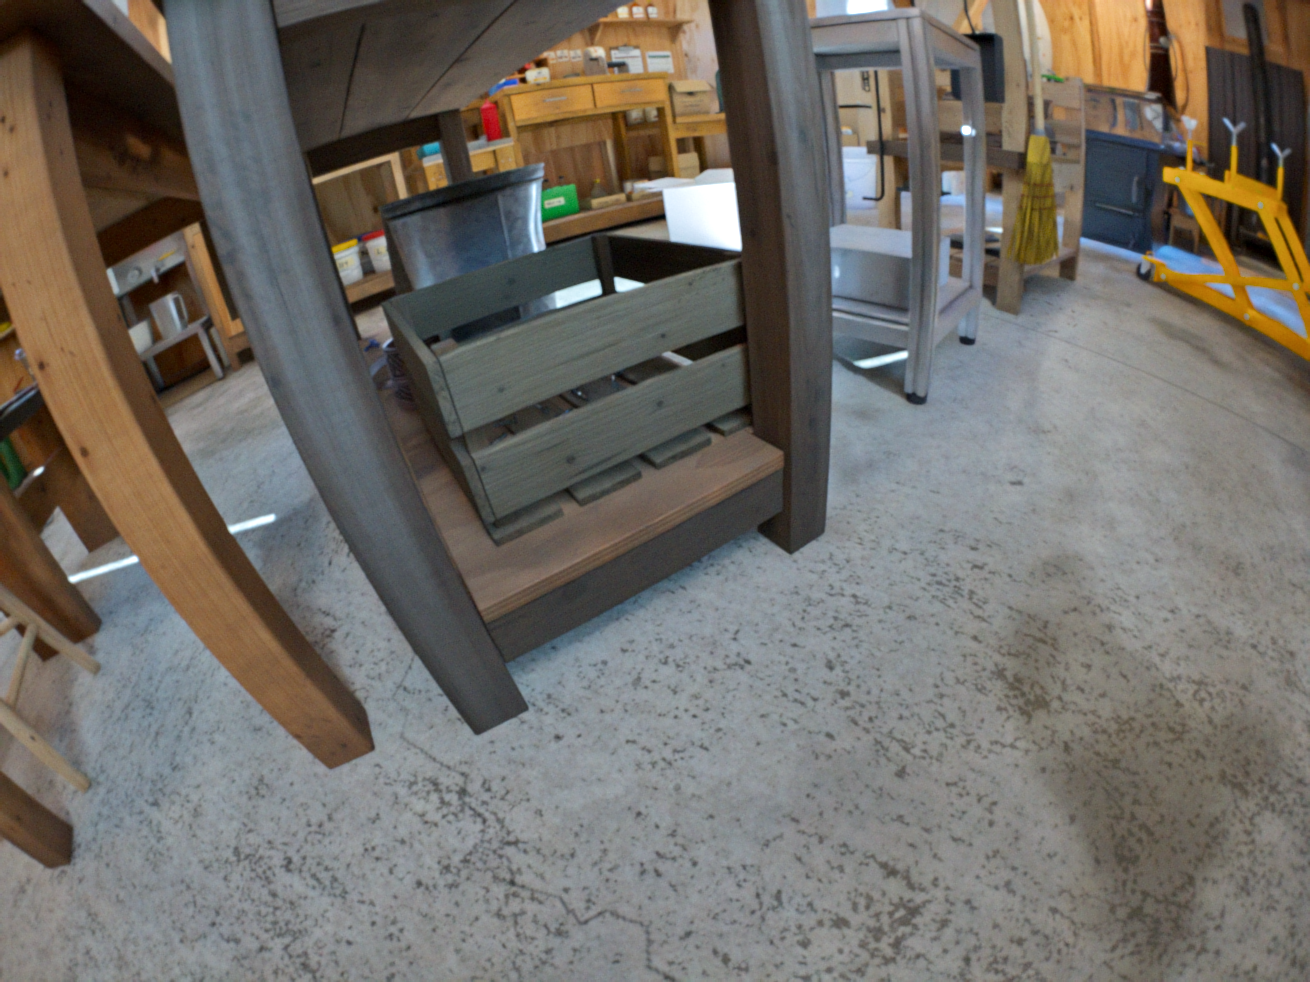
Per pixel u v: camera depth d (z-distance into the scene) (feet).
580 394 2.380
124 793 1.303
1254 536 1.435
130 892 0.933
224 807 1.338
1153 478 1.968
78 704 1.687
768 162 1.343
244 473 3.630
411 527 1.206
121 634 2.160
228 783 1.429
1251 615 1.162
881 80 3.856
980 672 1.476
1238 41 4.176
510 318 2.846
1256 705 0.890
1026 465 2.283
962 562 1.888
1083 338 3.391
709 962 0.937
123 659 1.987
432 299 2.288
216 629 1.126
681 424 1.856
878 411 2.919
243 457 3.903
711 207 6.498
